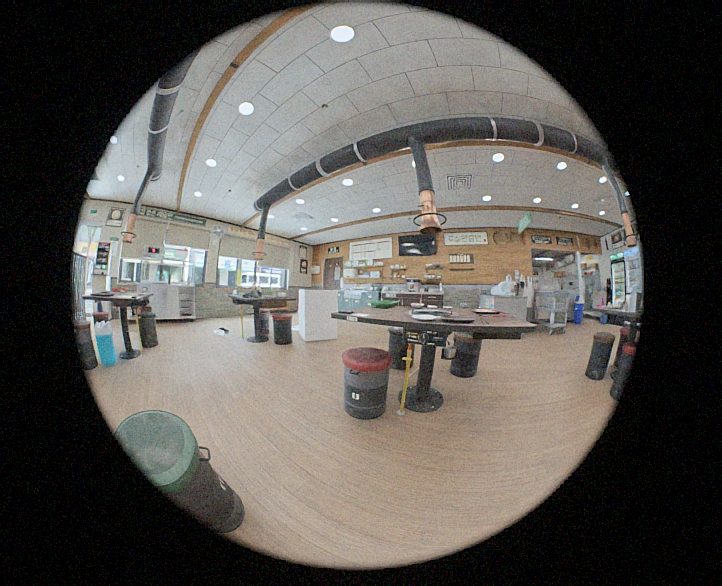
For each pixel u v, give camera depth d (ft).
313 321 8.396
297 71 1.692
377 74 1.996
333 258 20.433
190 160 3.680
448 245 13.407
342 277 19.611
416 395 3.459
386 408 3.228
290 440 2.011
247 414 2.396
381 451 1.914
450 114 2.988
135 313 2.412
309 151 5.511
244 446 1.519
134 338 2.688
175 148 2.473
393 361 5.475
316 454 1.783
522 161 3.548
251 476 0.957
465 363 4.227
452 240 13.238
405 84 2.239
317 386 4.142
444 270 13.642
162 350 3.307
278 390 3.639
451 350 2.743
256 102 2.445
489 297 8.599
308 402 3.339
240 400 2.785
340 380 4.594
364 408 2.846
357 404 2.891
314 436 2.233
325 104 3.158
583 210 3.143
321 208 11.265
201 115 1.770
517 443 1.075
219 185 6.483
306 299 8.243
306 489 1.017
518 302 6.847
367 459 1.737
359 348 3.738
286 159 5.825
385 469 1.494
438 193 8.320
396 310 4.166
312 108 3.277
